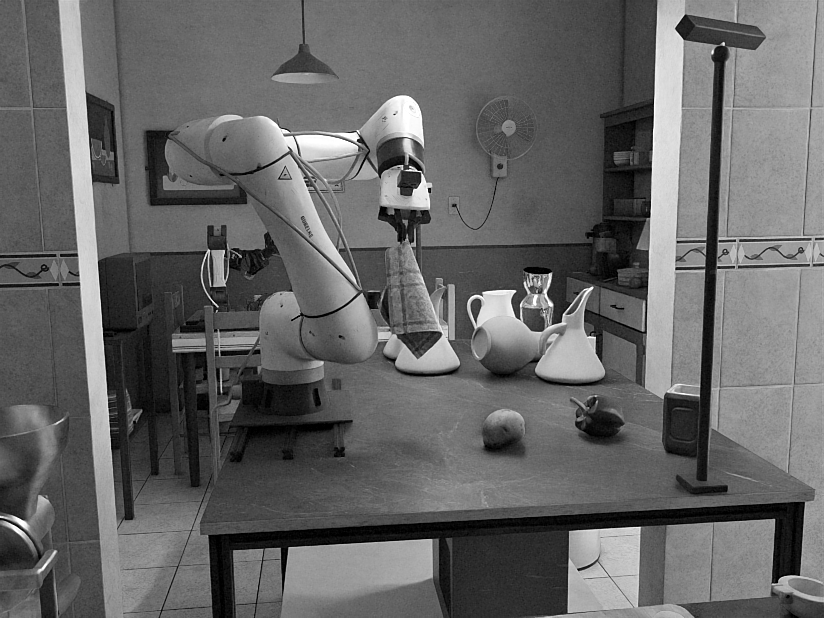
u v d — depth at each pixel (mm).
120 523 3261
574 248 5174
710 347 1205
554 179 5090
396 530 1181
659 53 1903
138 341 3534
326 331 1448
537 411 1698
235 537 1149
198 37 4696
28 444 763
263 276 4950
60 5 1616
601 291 4320
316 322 1443
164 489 3637
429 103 4921
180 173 1423
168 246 4852
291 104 4819
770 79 1814
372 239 5001
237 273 4928
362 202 4959
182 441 4363
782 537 1251
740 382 1917
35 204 1656
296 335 1526
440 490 1246
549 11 4929
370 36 4818
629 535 3077
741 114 1818
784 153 1845
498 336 1985
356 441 1505
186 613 2538
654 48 4575
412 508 1175
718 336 1891
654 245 1964
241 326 3229
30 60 1614
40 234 1666
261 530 1142
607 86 5044
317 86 4822
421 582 2266
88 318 1745
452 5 4851
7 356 1694
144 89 4702
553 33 4952
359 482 1286
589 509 1190
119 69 4668
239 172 1310
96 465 1772
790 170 1852
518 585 1903
